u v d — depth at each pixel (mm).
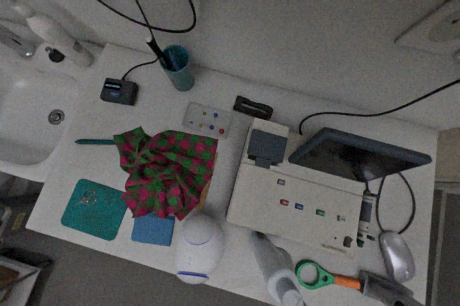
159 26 324
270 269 221
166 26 319
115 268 1139
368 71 291
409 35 211
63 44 361
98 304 1104
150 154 321
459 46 208
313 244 308
